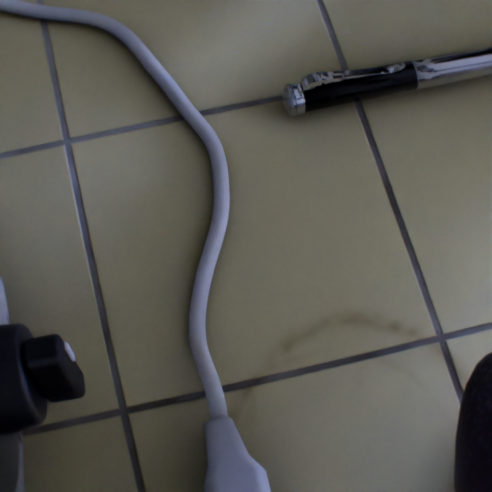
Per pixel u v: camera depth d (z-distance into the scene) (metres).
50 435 0.379
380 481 0.371
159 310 0.401
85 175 0.426
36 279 0.406
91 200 0.421
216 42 0.455
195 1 0.465
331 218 0.418
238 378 0.389
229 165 0.428
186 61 0.451
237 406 0.384
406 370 0.390
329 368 0.390
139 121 0.437
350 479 0.372
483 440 0.332
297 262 0.409
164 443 0.378
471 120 0.438
